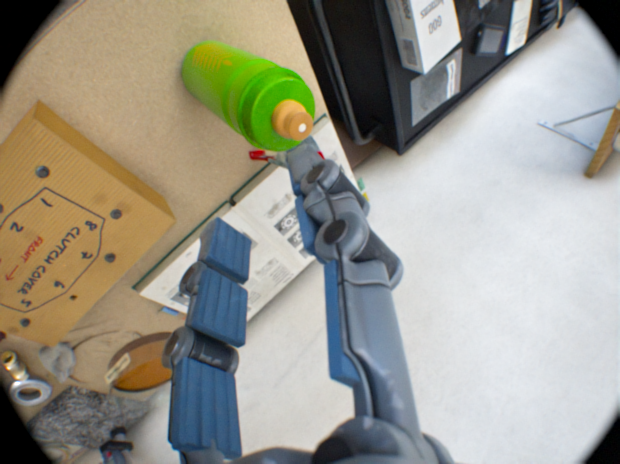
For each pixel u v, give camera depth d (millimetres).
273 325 687
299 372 615
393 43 543
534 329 515
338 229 76
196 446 74
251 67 250
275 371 631
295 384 605
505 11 676
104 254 343
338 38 615
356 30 553
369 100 697
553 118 726
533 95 785
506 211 646
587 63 782
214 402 90
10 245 268
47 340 353
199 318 101
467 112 828
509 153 717
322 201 94
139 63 307
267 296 676
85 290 352
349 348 57
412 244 680
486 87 855
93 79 288
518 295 554
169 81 337
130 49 293
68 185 277
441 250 651
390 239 704
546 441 423
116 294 460
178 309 533
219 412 88
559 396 449
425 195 734
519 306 544
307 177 103
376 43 538
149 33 295
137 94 324
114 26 271
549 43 873
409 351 569
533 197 641
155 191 402
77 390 502
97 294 366
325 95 854
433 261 644
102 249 338
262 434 573
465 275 607
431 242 668
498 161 716
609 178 599
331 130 504
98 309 454
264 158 424
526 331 518
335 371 55
